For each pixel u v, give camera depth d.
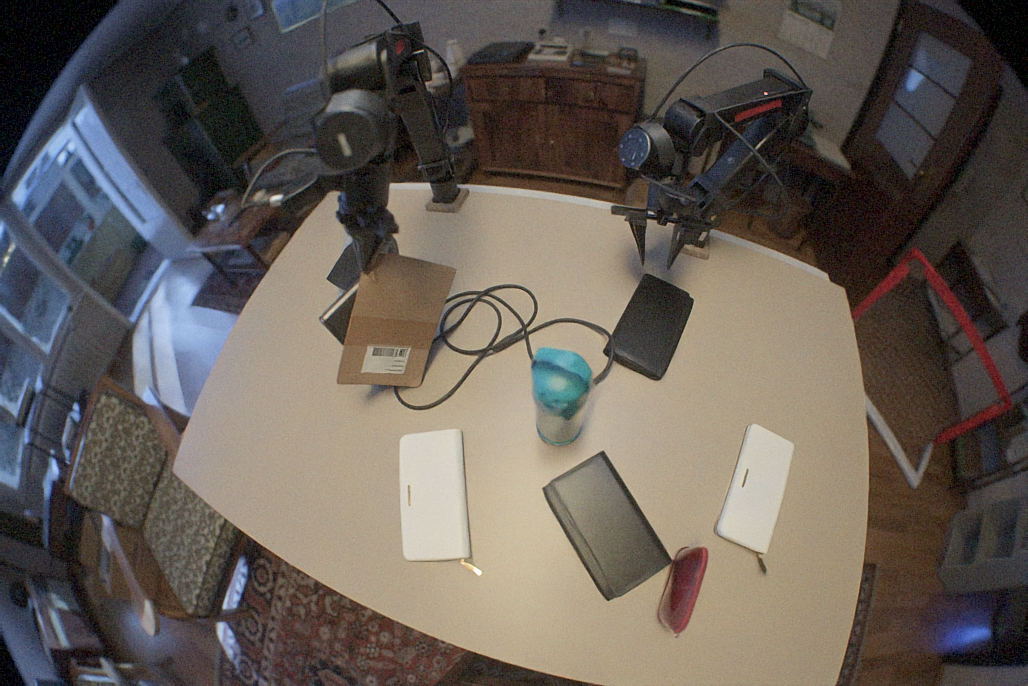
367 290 0.426
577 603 0.456
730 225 1.844
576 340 0.606
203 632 1.065
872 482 1.245
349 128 0.219
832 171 1.181
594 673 0.416
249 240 1.330
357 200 0.320
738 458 0.507
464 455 0.541
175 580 0.797
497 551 0.487
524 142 1.695
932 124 0.482
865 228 1.193
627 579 0.439
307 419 0.573
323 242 0.748
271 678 1.017
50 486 0.596
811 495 0.488
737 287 0.644
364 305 0.437
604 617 0.447
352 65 0.203
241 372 0.621
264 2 0.782
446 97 1.837
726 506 0.474
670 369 0.580
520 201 0.751
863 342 1.528
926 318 1.604
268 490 0.525
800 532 0.467
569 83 1.286
